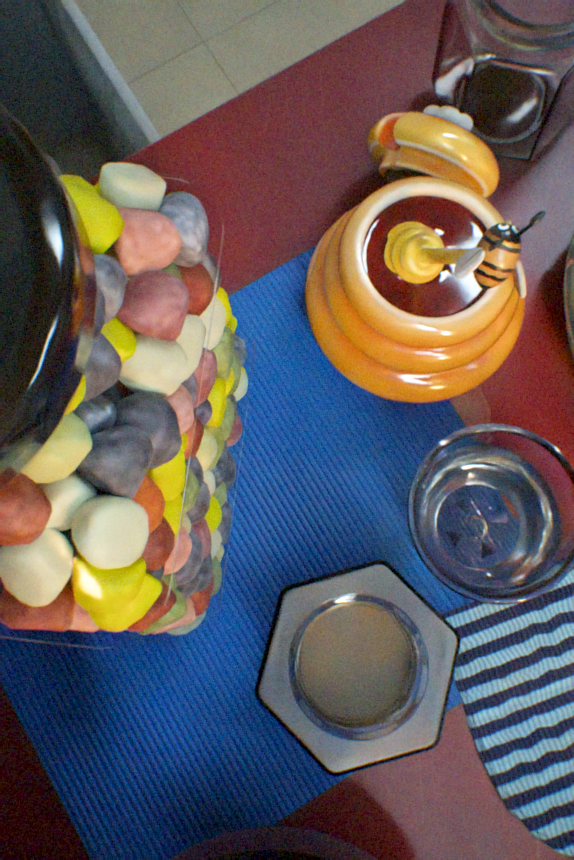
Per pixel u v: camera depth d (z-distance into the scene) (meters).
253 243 0.487
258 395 0.465
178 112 1.439
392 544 0.447
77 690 0.436
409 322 0.391
